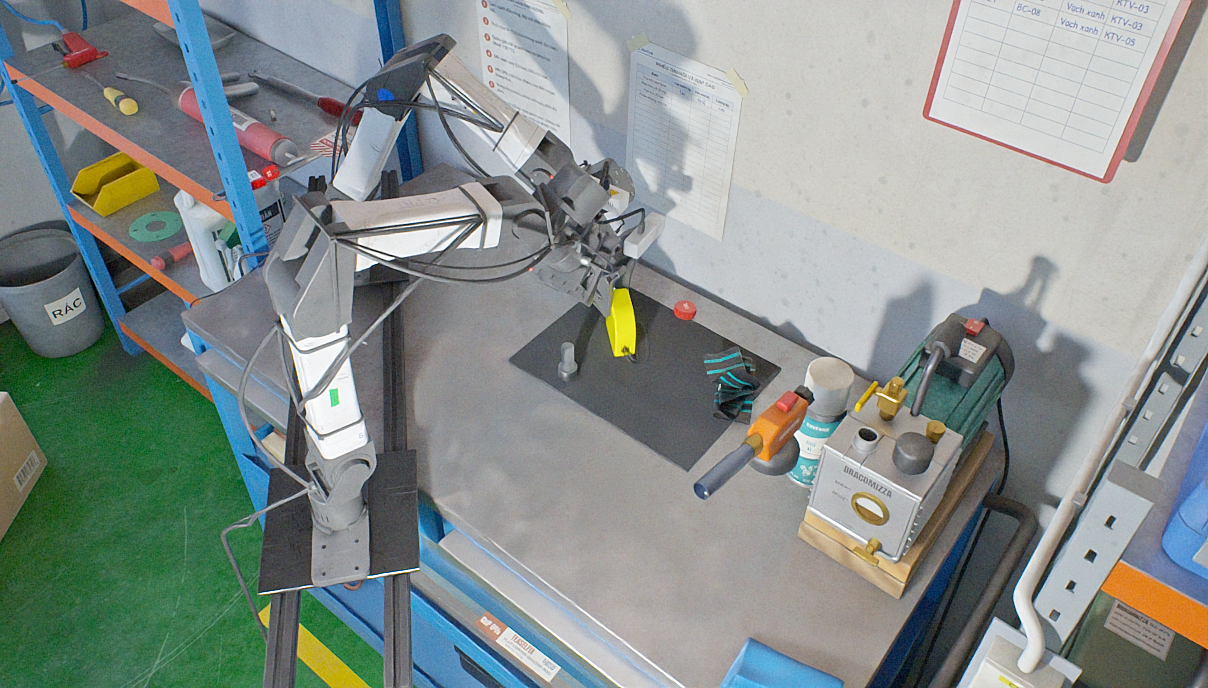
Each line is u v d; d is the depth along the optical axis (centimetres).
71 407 256.7
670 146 155.7
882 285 143.6
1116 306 122.0
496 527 129.9
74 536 227.3
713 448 140.9
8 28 247.2
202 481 239.7
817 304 153.8
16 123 258.9
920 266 137.5
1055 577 90.8
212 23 221.8
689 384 149.9
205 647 207.5
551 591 124.0
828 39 127.8
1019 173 120.8
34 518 230.7
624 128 160.6
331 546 121.9
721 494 134.8
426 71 132.4
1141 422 127.8
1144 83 101.0
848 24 124.8
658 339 157.2
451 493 133.9
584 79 160.6
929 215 132.1
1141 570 84.4
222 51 215.9
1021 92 109.5
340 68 205.7
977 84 112.2
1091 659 112.2
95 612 213.0
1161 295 117.6
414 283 102.3
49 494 235.9
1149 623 115.8
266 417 150.4
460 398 147.1
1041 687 95.1
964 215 128.8
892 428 114.9
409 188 187.8
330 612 214.1
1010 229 125.6
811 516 125.9
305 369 105.7
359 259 99.7
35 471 237.4
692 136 151.6
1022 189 121.7
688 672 115.5
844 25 125.3
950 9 115.4
